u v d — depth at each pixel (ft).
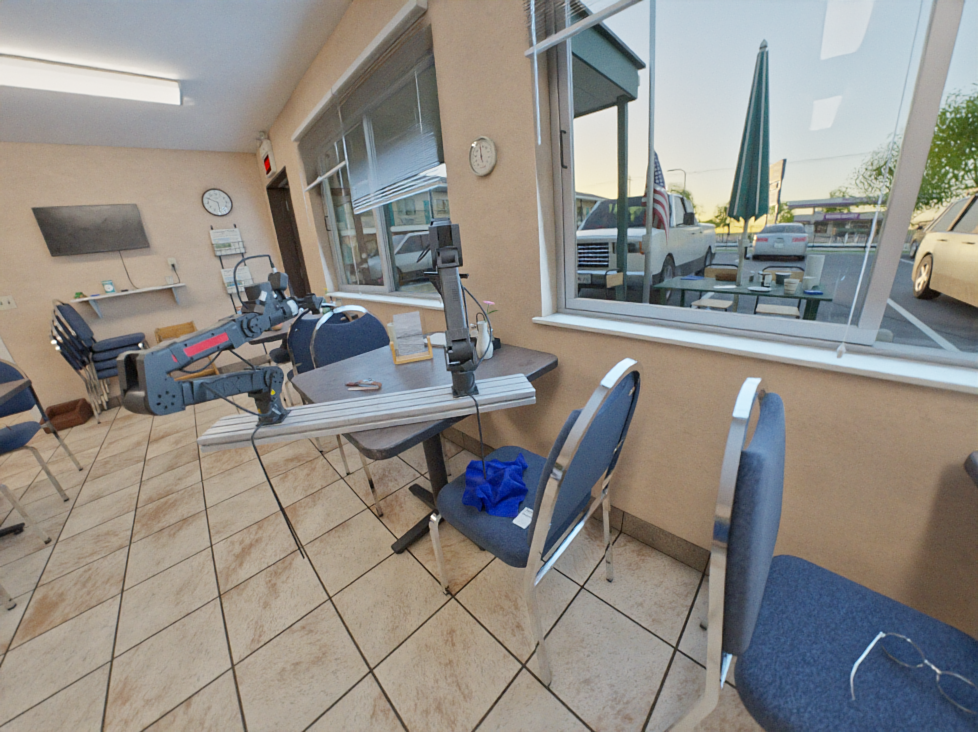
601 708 2.500
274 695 2.701
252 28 5.097
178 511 5.093
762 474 1.343
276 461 6.409
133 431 8.014
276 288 2.639
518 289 4.332
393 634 3.230
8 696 2.601
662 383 3.321
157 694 2.677
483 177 4.148
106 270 9.043
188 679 2.805
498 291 4.597
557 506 2.147
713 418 3.037
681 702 2.461
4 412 5.297
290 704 2.636
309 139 7.542
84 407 8.870
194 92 6.718
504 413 5.311
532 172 3.629
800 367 2.412
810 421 2.455
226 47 5.456
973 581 1.929
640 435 3.682
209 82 6.452
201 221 10.582
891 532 2.222
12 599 3.458
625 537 4.177
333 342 5.222
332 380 3.771
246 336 2.323
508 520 2.790
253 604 3.560
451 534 4.505
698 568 3.562
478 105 3.831
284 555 4.237
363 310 5.641
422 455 6.375
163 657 2.985
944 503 1.961
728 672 2.607
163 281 10.146
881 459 2.171
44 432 8.286
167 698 2.651
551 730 2.396
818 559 2.651
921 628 1.566
